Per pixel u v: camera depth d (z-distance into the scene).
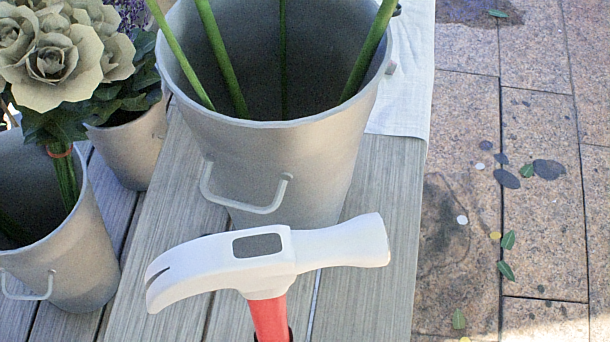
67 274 0.774
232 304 0.659
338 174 0.559
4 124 1.296
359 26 0.539
